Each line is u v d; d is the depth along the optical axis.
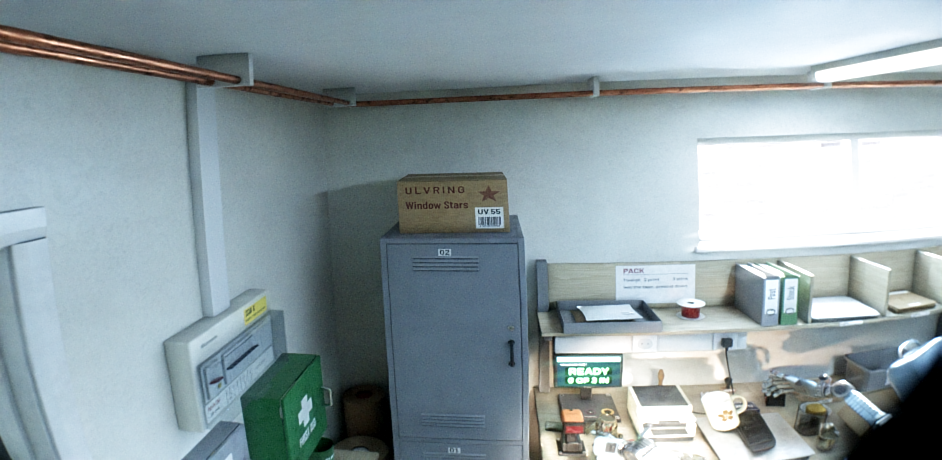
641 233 1.930
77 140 0.834
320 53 1.085
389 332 1.608
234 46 0.966
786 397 1.685
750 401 1.677
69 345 0.766
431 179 1.702
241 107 1.427
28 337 0.680
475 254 1.563
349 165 2.102
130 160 0.966
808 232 1.924
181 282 1.098
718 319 1.716
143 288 0.971
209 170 1.193
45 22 0.690
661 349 1.679
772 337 1.851
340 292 2.116
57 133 0.791
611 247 1.947
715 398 1.559
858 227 1.890
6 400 0.670
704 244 1.925
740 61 1.421
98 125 0.885
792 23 0.878
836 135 1.903
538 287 1.927
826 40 1.060
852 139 1.892
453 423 1.580
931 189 4.524
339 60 1.191
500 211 1.640
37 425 0.676
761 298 1.625
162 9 0.671
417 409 1.598
